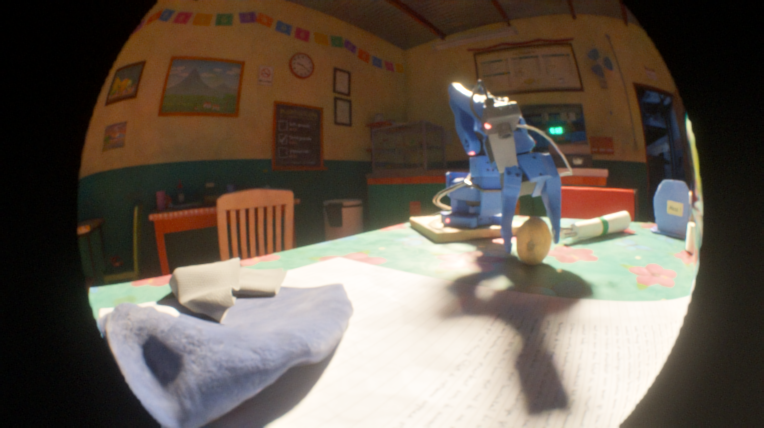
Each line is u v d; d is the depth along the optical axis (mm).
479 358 113
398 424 75
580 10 1868
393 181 2341
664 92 1355
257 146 2198
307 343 97
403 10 2528
